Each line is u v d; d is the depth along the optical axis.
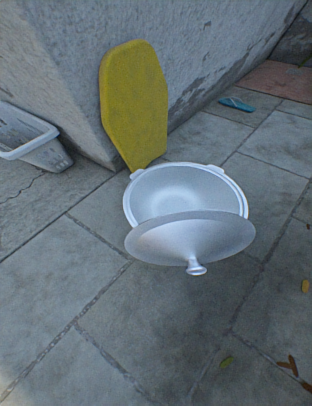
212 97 0.785
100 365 0.332
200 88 0.594
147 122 0.394
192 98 0.608
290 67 0.956
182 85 0.478
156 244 0.286
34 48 0.187
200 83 0.562
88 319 0.371
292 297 0.382
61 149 0.496
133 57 0.248
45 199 0.540
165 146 0.581
